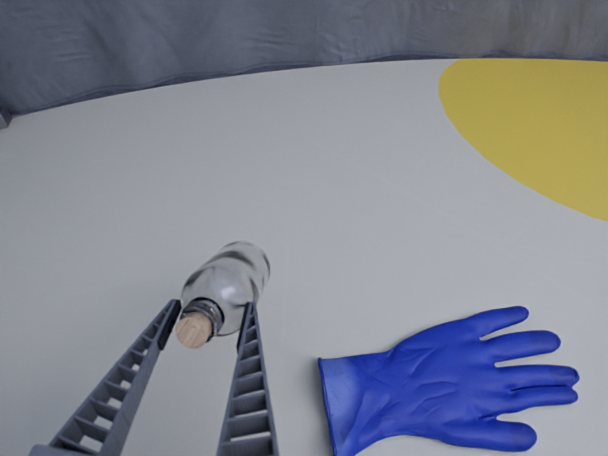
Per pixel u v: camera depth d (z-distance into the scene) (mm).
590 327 317
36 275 350
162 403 279
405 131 500
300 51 595
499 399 269
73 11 465
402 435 266
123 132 499
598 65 692
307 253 373
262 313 332
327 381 276
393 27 602
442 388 274
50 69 509
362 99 549
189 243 379
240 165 454
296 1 530
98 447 253
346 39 586
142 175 443
